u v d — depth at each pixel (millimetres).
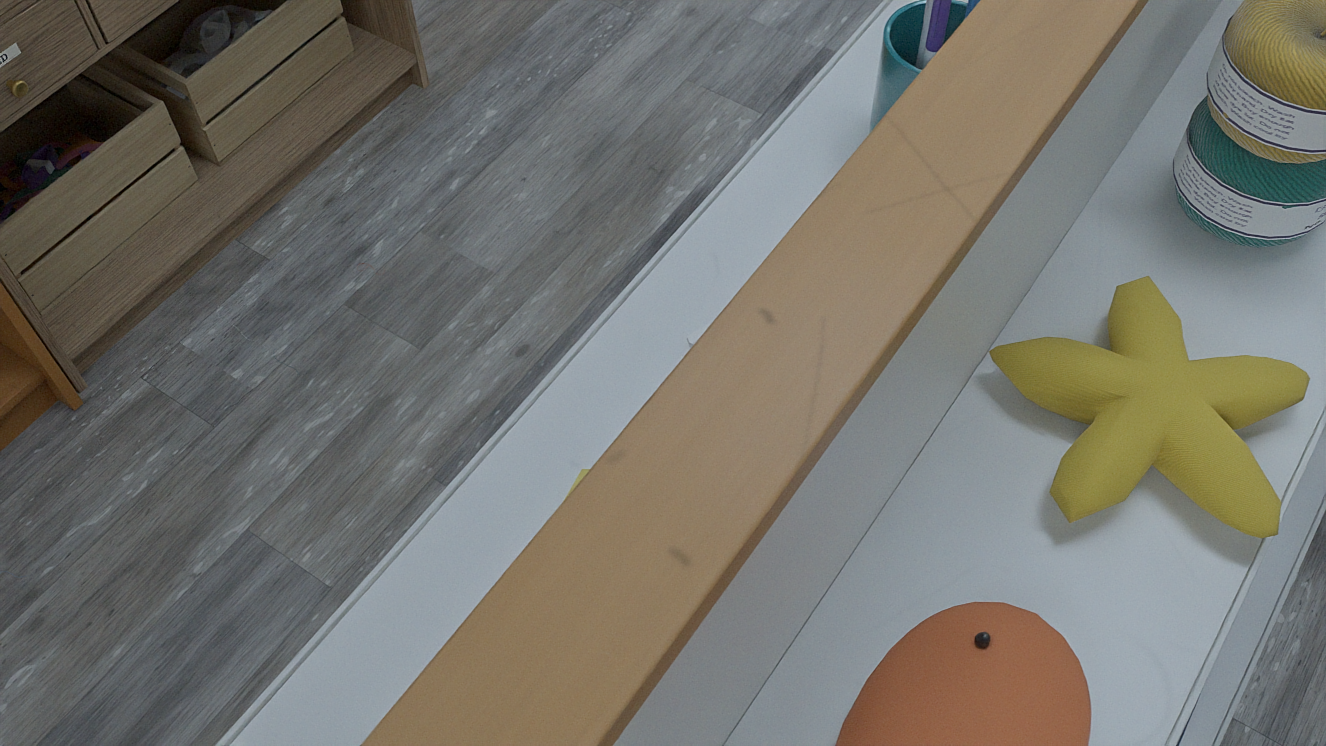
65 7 1784
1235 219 827
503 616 411
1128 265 848
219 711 1829
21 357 2078
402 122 2511
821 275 489
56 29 1788
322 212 2379
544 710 393
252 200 2295
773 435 448
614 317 831
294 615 1913
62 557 1976
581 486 438
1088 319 823
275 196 2384
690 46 2622
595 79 2571
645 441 448
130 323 2220
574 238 2329
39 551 1983
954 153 525
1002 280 732
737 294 485
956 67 554
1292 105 749
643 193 2390
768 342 472
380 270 2295
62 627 1909
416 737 389
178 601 1930
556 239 2329
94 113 2331
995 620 667
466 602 718
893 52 837
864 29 985
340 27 2421
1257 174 799
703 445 447
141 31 2410
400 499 2024
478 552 736
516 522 746
